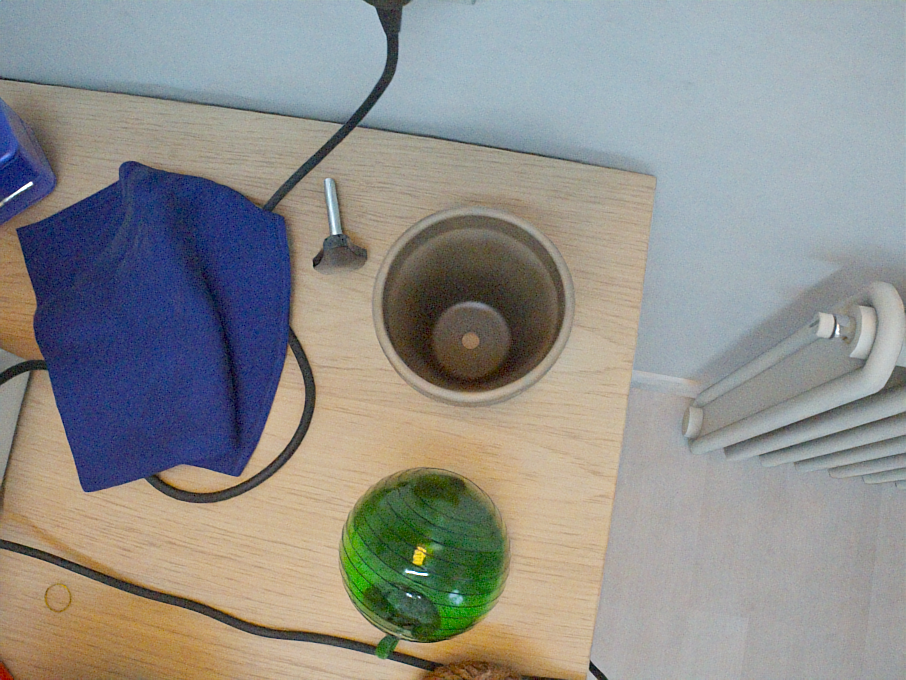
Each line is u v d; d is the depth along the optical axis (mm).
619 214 597
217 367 548
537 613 538
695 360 1153
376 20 504
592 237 593
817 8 414
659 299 926
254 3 507
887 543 1268
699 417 1136
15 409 555
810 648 1235
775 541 1272
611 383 570
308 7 502
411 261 509
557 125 592
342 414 568
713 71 490
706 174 620
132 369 563
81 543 550
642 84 520
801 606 1250
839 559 1264
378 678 530
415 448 562
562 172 604
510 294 553
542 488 556
